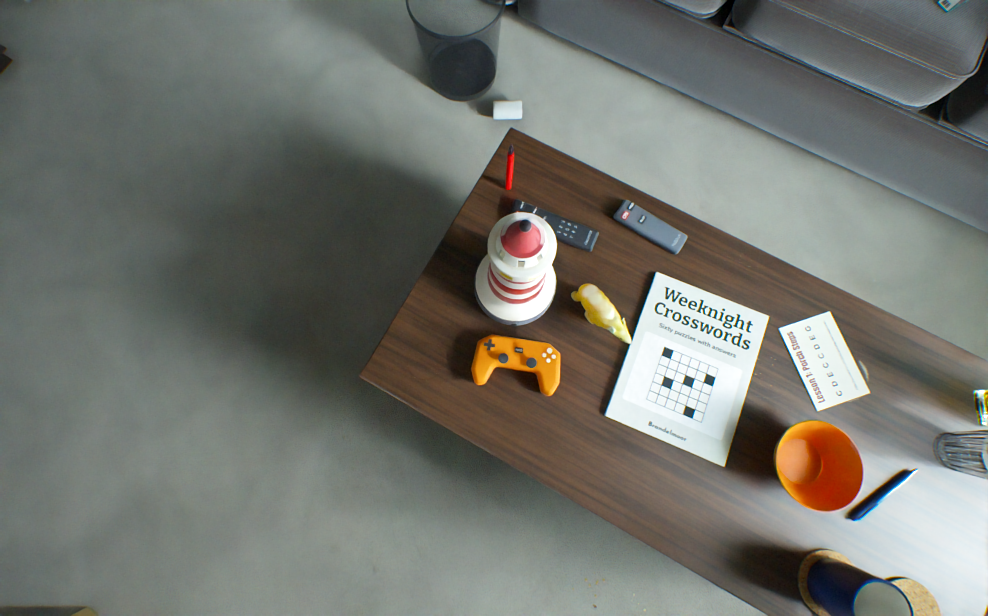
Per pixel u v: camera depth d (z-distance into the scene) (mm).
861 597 714
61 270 1340
